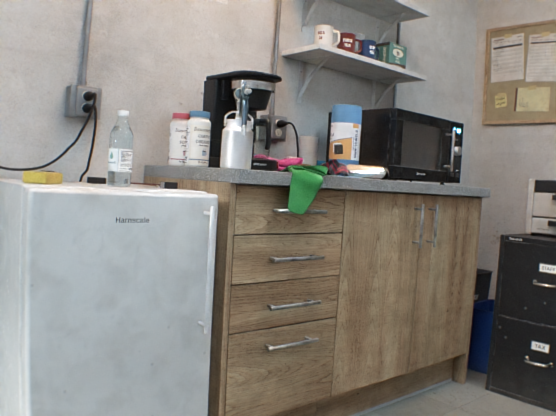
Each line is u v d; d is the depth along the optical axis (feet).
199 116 5.706
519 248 7.410
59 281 3.902
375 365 6.459
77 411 4.038
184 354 4.666
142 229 4.332
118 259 4.209
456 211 7.399
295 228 5.448
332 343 5.926
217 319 5.007
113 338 4.216
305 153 7.304
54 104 5.527
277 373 5.420
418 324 6.990
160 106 6.358
